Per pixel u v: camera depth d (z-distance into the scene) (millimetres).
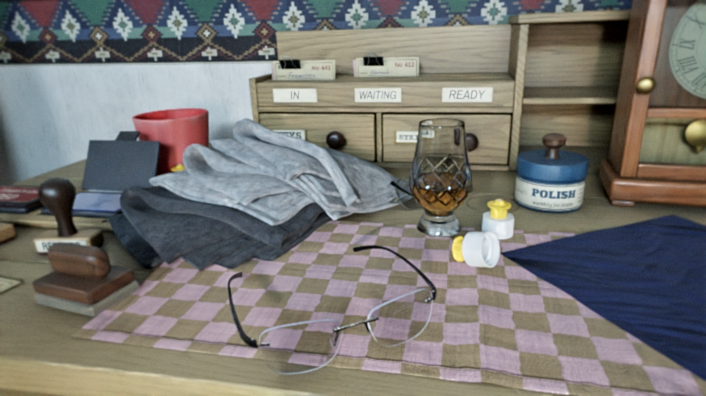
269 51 893
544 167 539
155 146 633
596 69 773
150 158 632
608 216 540
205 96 949
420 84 703
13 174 1109
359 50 837
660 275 409
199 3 889
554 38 770
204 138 713
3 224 523
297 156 529
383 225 532
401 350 325
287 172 507
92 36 955
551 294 386
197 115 688
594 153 767
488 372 299
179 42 922
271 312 374
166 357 328
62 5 946
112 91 987
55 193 464
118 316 375
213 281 424
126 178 635
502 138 699
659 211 550
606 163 620
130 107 991
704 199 532
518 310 366
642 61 513
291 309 377
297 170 506
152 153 633
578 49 768
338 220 553
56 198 466
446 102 704
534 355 316
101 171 644
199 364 320
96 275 381
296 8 857
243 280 423
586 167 545
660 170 542
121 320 370
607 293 382
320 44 848
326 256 463
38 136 1060
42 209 581
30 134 1063
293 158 523
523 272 423
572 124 807
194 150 558
